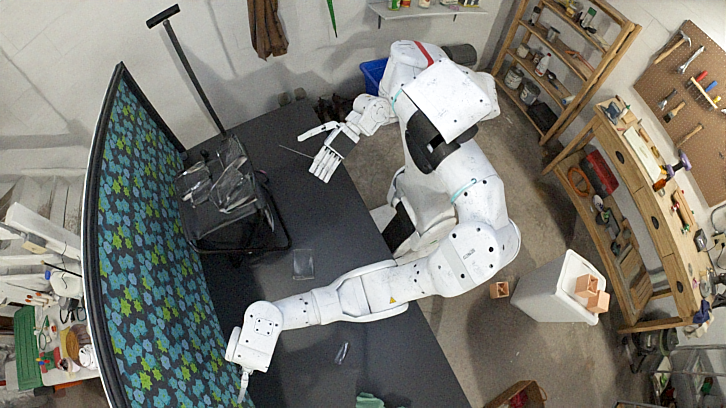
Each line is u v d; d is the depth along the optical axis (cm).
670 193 95.9
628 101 124.3
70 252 73.9
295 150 117.5
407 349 85.9
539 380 135.7
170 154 102.1
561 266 114.5
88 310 30.2
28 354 66.0
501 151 209.3
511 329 152.8
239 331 50.0
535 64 190.6
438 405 76.9
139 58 104.7
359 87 218.8
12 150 74.0
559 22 150.6
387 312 56.3
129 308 43.8
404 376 82.0
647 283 129.1
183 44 115.7
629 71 111.1
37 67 58.6
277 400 77.4
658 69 84.7
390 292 57.8
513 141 214.5
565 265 113.7
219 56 136.8
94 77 92.3
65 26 56.5
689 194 90.1
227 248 79.8
